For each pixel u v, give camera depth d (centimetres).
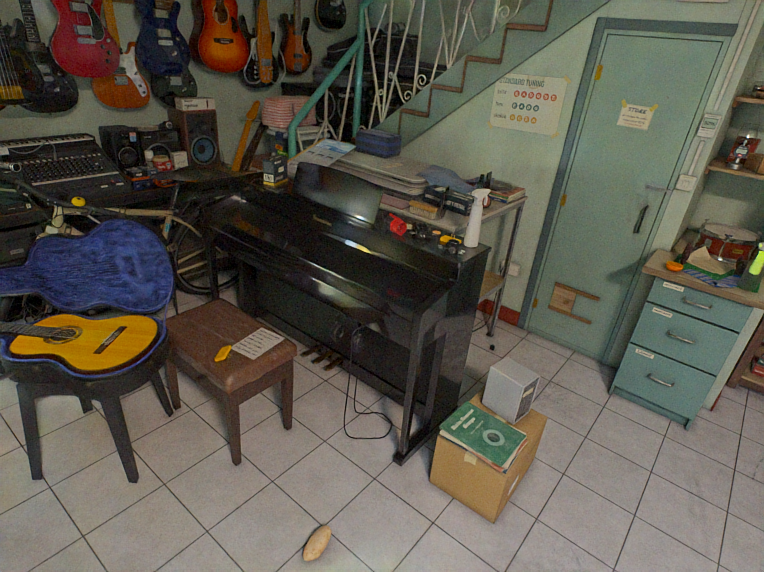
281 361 195.8
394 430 227.1
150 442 208.7
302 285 210.1
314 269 201.3
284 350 195.9
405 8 393.2
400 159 279.7
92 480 189.5
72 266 190.2
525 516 191.3
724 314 214.2
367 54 401.8
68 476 190.3
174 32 280.1
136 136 290.1
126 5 282.8
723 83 211.7
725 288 211.6
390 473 204.5
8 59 224.9
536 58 258.2
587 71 243.6
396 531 180.8
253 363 185.5
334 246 215.5
